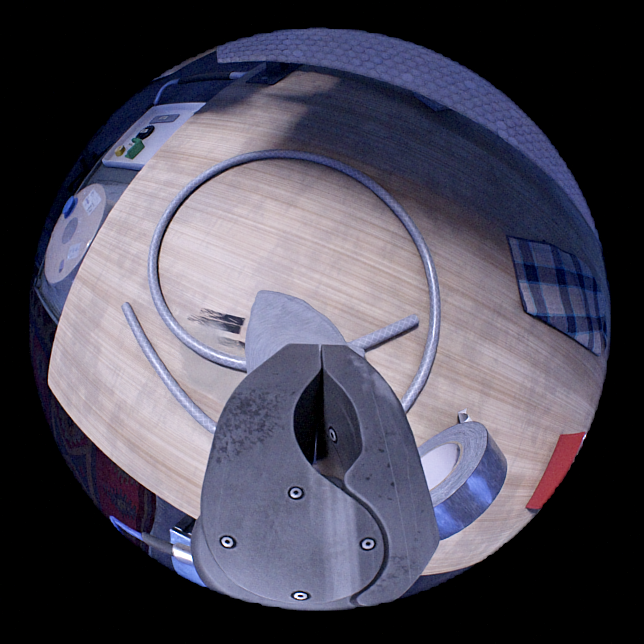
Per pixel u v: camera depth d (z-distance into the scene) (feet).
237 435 0.272
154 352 0.792
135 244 0.893
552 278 0.935
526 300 0.894
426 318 0.879
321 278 0.891
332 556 0.171
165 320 0.804
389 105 1.119
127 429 0.751
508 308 0.904
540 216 1.028
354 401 0.328
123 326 0.826
